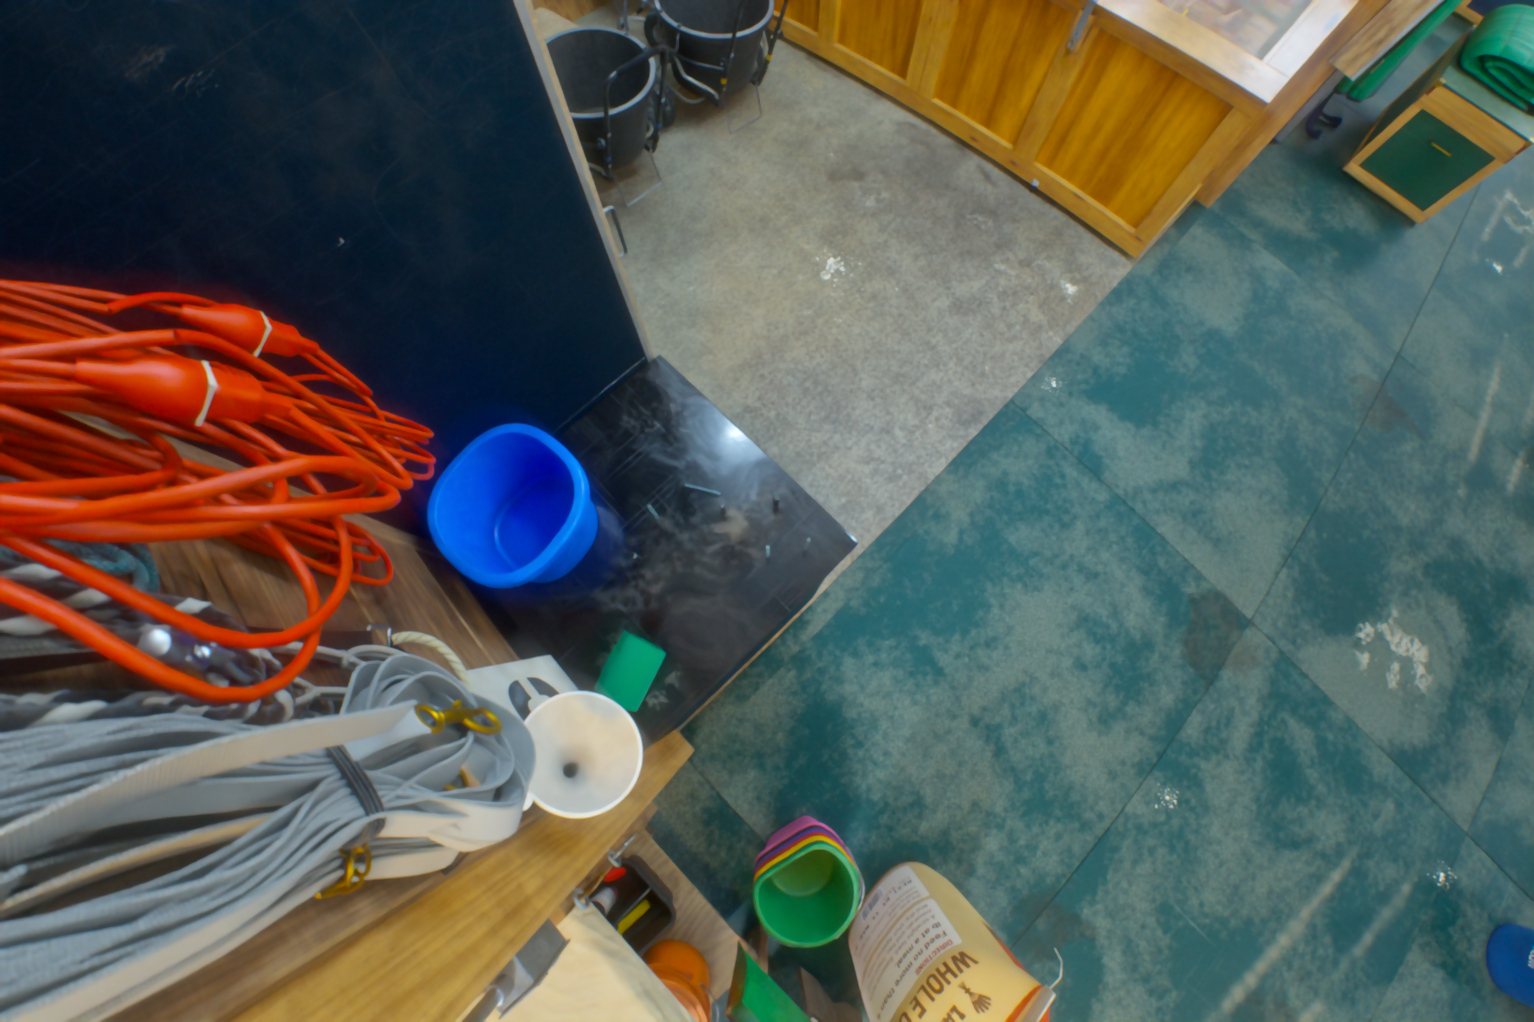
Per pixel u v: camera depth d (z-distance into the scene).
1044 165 2.223
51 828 0.139
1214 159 1.662
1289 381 2.022
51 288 0.277
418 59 0.419
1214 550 1.812
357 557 0.566
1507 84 1.820
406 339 0.630
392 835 0.273
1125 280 2.182
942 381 2.036
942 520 1.872
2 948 0.113
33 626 0.176
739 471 1.011
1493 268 2.224
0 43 0.236
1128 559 1.812
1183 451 1.932
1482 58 1.883
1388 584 1.749
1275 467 1.905
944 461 1.938
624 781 0.593
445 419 0.782
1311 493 1.868
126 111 0.302
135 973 0.135
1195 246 2.245
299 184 0.422
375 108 0.423
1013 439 1.959
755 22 2.213
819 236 2.264
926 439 1.965
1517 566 1.749
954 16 1.980
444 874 0.388
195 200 0.370
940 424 1.982
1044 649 1.730
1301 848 1.496
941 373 2.047
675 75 2.299
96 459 0.313
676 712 0.887
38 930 0.120
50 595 0.200
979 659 1.728
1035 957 1.446
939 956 1.013
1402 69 2.743
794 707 1.700
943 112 2.363
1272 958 1.401
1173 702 1.659
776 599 0.940
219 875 0.168
